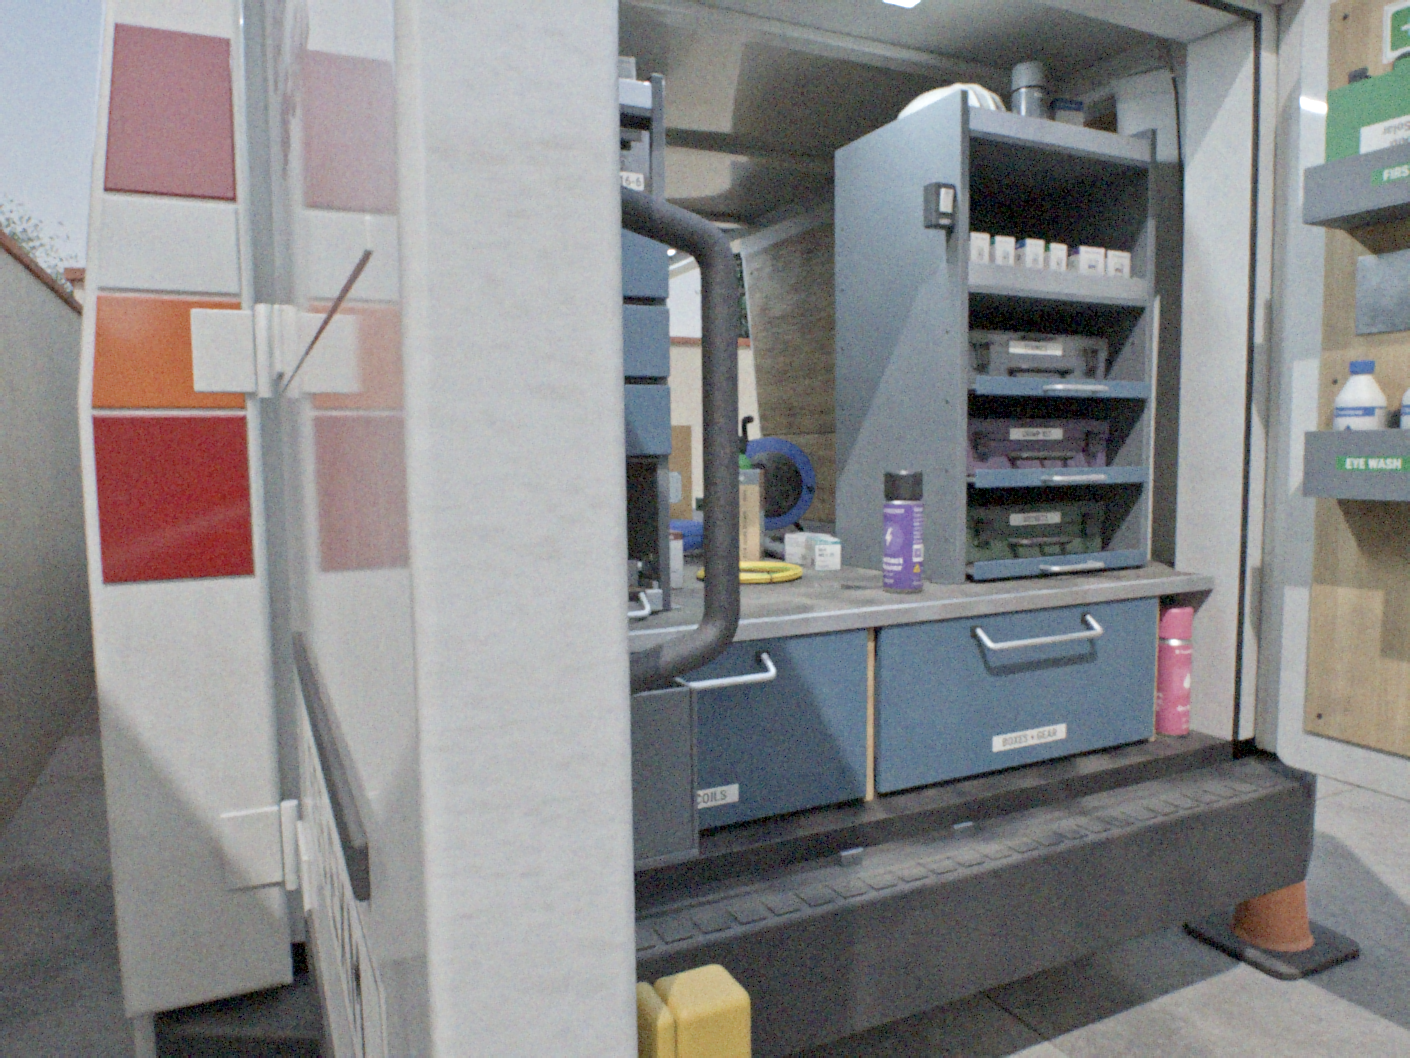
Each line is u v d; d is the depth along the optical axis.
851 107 2.240
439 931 0.236
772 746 1.373
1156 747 1.713
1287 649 1.628
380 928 0.338
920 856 1.365
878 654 1.455
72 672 4.012
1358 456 1.419
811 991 1.215
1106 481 1.791
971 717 1.532
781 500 2.494
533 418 0.236
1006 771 1.600
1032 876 1.370
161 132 0.889
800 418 3.248
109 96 0.870
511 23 0.226
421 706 0.232
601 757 0.250
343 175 0.326
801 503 2.508
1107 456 1.933
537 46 0.229
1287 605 1.625
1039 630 1.582
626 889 0.257
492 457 0.232
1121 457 1.902
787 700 1.378
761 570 1.874
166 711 0.932
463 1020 0.239
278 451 1.018
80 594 4.310
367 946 0.379
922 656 1.479
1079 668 1.629
